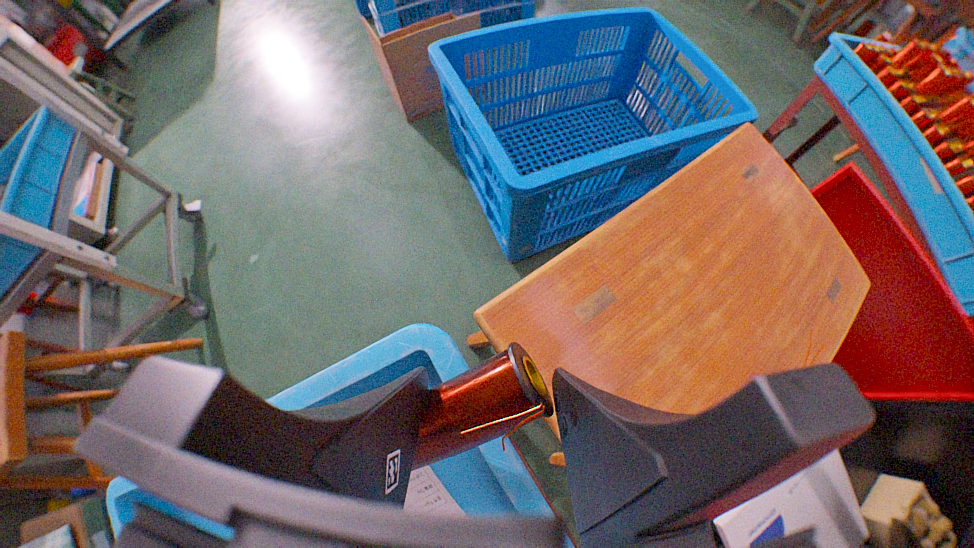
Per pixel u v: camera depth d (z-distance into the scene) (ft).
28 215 0.909
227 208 2.895
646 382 0.663
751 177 0.814
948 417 0.824
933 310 0.794
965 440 0.731
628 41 2.256
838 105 1.156
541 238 2.326
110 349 1.500
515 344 0.447
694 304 0.709
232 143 3.202
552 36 2.037
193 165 3.169
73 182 1.244
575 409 0.337
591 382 0.672
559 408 0.408
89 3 5.269
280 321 2.495
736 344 0.671
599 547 0.236
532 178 1.466
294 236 2.730
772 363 0.647
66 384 2.153
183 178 3.119
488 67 3.268
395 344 0.586
